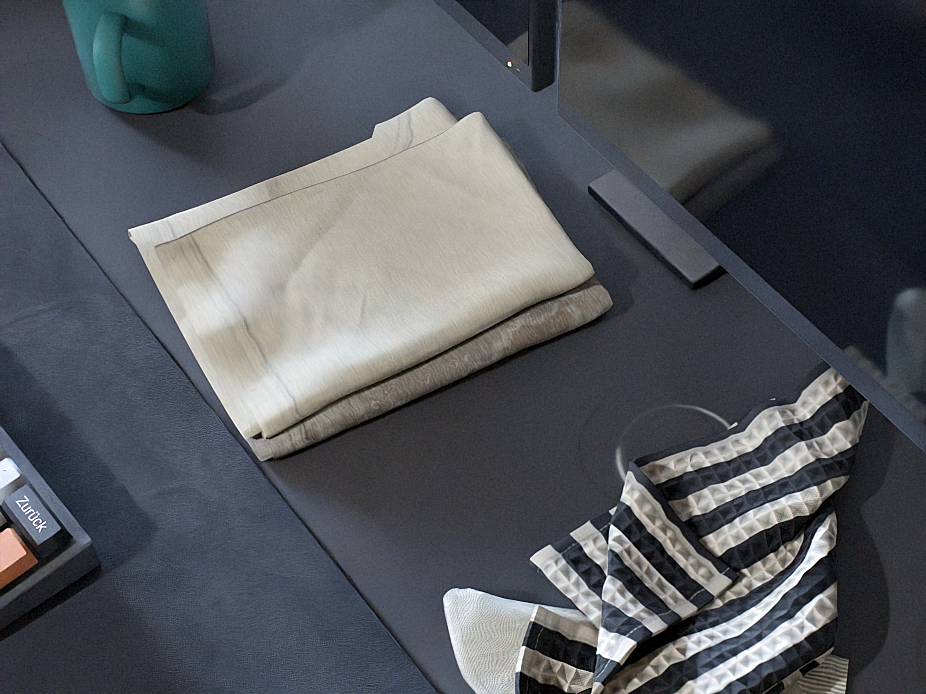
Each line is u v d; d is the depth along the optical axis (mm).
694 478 843
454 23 1054
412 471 856
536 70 799
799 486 822
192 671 789
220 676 788
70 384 891
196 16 980
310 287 908
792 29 615
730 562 813
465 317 883
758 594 800
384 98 1016
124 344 906
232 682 786
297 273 914
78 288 930
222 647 796
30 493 809
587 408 877
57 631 804
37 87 1029
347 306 899
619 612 774
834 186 642
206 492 848
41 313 920
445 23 1054
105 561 826
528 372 892
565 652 780
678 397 880
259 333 891
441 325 881
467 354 883
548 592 813
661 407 876
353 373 864
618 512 822
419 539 833
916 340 647
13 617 802
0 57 1046
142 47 967
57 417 878
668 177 741
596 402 879
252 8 1067
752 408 875
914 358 654
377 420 876
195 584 817
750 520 817
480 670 775
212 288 913
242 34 1053
